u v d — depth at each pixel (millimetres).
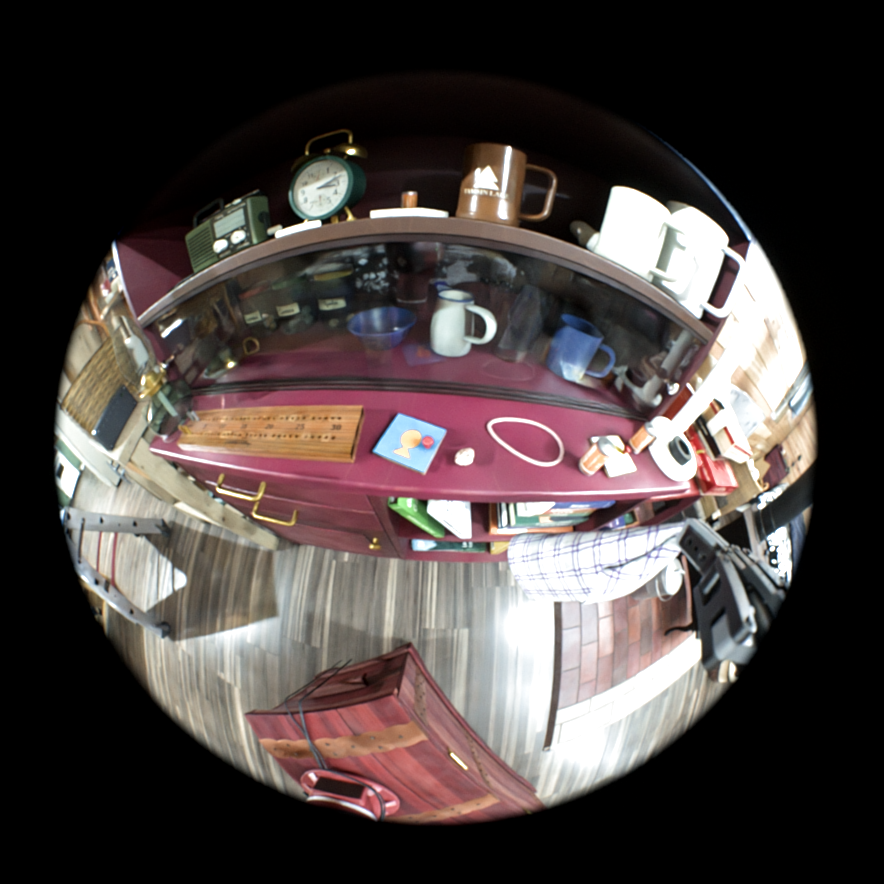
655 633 561
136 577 426
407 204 233
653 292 146
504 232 142
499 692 535
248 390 304
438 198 266
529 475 249
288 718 162
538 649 643
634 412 335
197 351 316
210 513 465
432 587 807
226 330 394
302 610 688
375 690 307
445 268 393
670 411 458
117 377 186
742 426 551
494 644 669
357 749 146
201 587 610
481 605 768
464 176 160
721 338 319
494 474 248
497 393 321
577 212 241
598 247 171
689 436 446
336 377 320
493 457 261
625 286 156
